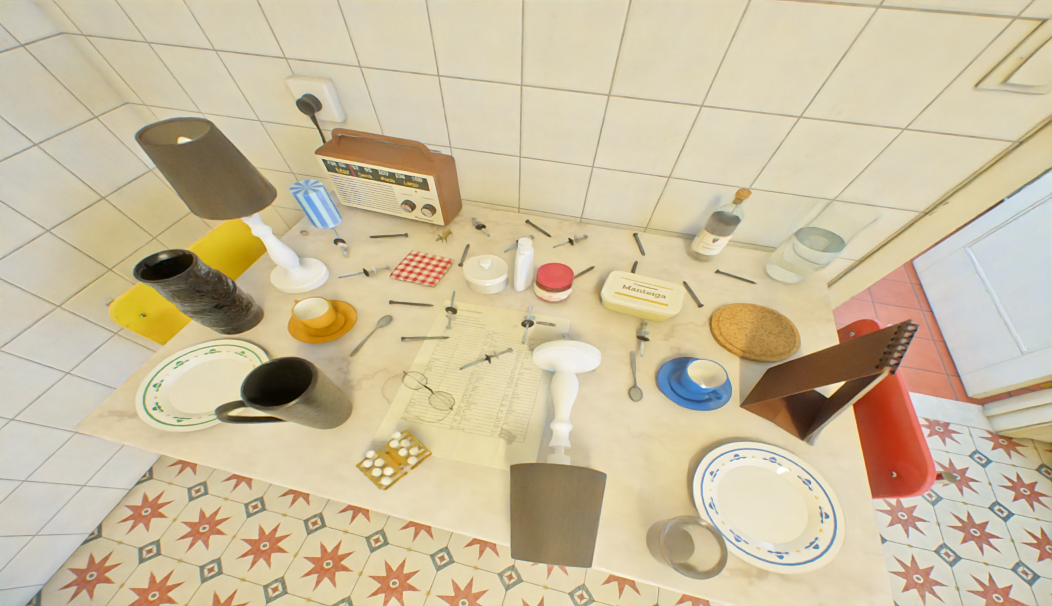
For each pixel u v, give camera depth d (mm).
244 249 834
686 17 524
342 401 533
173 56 762
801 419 585
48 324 884
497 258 728
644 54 574
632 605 1032
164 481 1203
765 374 630
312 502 1173
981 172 612
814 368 517
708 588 457
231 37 699
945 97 537
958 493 1221
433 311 706
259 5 638
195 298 568
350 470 533
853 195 695
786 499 515
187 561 1076
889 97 552
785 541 484
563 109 676
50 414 938
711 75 578
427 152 714
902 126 580
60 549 1049
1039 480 1250
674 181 754
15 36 716
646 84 610
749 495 517
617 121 673
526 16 565
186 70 784
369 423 574
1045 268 1311
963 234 1640
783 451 542
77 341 946
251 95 802
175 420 557
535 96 667
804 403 600
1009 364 1322
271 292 728
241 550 1094
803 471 527
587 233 848
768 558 464
